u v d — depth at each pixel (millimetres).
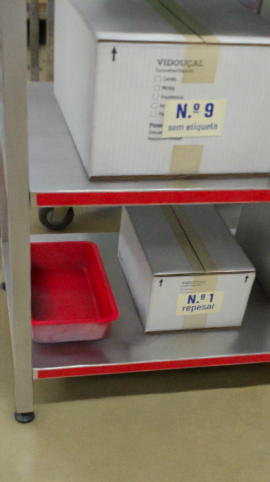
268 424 1339
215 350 1278
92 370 1221
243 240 1549
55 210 1830
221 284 1248
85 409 1329
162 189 977
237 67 909
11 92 831
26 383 1211
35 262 1432
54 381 1386
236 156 1009
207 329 1329
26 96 838
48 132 1111
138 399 1365
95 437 1271
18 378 1198
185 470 1225
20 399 1239
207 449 1271
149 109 923
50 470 1198
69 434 1271
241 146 999
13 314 1089
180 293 1243
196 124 954
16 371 1184
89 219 1956
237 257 1274
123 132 939
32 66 1976
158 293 1232
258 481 1219
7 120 855
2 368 1404
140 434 1287
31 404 1255
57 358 1219
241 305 1299
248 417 1350
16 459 1211
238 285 1259
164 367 1255
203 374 1445
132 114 923
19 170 908
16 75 817
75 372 1216
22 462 1207
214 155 999
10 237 982
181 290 1238
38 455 1223
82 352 1239
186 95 921
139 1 1038
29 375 1198
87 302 1363
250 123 974
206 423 1327
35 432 1268
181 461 1242
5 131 866
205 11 1022
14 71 813
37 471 1193
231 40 892
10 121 857
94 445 1255
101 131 931
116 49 855
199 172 1015
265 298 1436
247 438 1303
